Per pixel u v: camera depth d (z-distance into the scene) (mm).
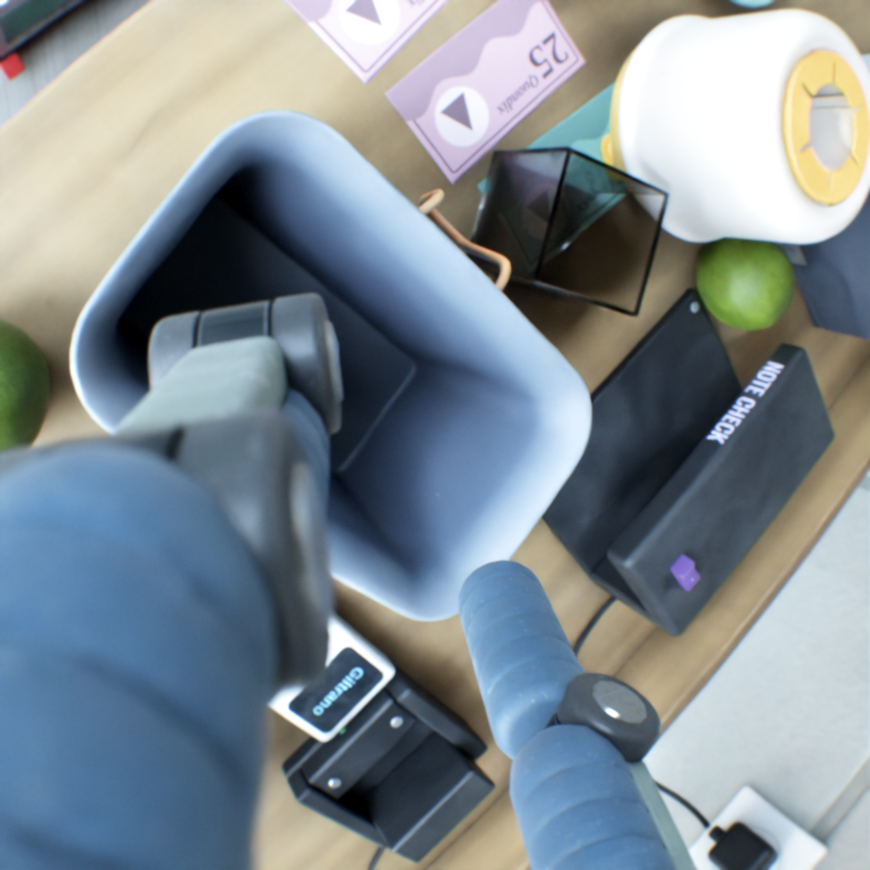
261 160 268
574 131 460
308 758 474
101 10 1023
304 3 361
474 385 397
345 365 427
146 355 324
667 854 76
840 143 413
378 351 435
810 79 360
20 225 328
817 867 427
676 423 560
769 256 484
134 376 270
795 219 387
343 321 419
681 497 456
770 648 572
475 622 121
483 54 416
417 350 407
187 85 347
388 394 445
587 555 552
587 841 75
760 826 464
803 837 440
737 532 490
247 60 357
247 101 364
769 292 485
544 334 492
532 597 122
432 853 585
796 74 355
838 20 554
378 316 390
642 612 512
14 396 289
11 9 753
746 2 472
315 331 72
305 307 73
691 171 407
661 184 436
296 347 71
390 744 481
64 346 354
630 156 439
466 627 125
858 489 619
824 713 505
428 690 529
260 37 356
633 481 554
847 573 572
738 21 377
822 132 423
